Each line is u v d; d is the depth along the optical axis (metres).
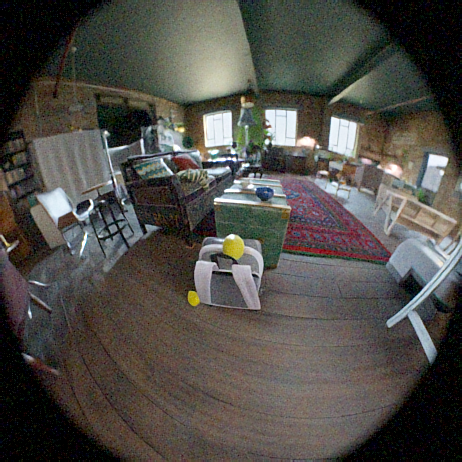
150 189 0.969
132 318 0.538
